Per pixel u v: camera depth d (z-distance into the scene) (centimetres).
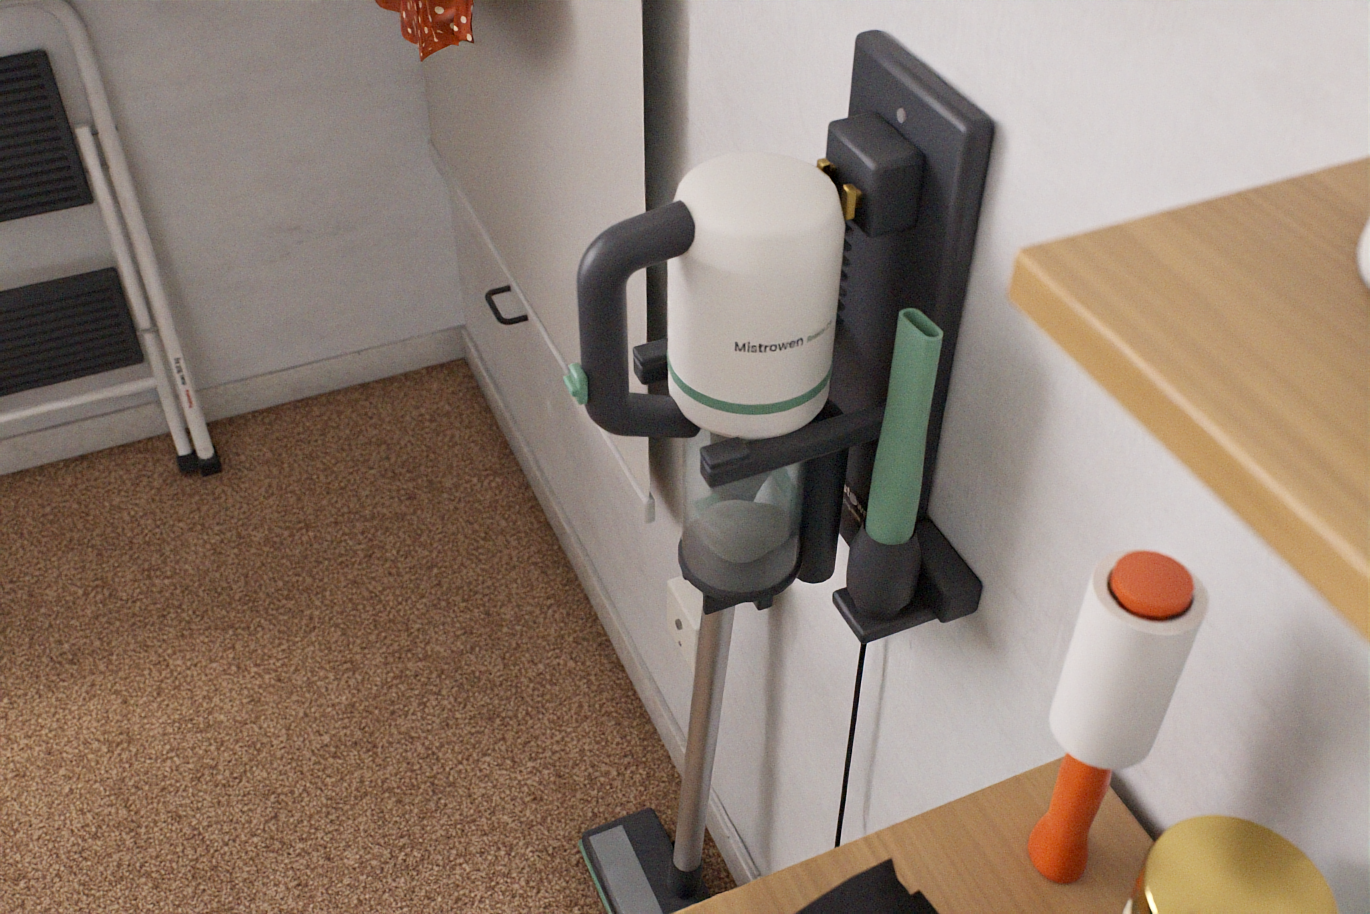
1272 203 44.8
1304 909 60.2
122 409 218.9
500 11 147.8
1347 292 41.1
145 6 182.3
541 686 186.1
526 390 204.6
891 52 79.4
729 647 131.1
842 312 93.2
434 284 229.0
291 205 209.2
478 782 174.6
